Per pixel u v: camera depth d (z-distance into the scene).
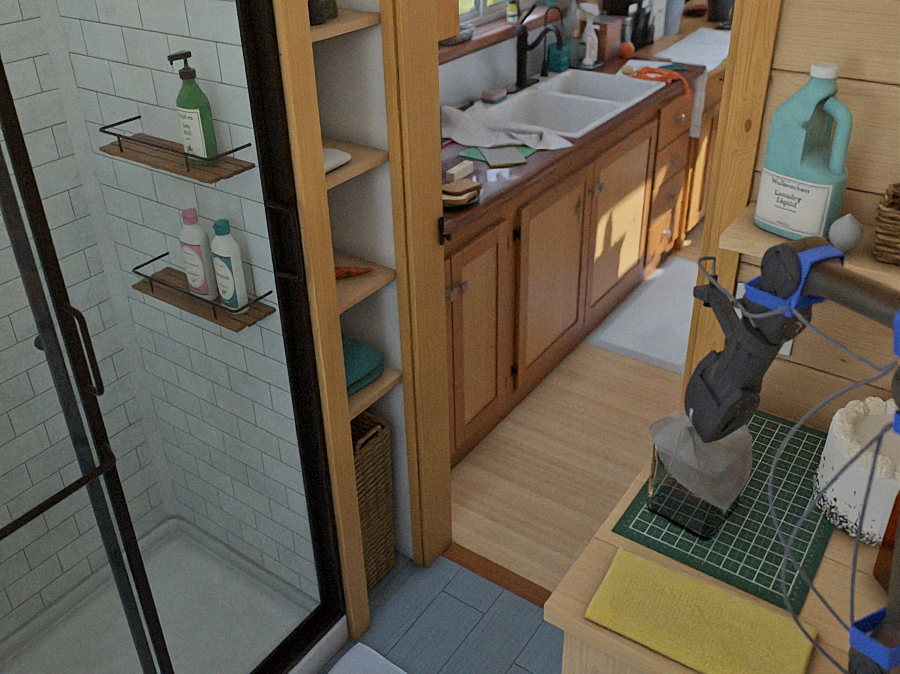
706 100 3.974
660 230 3.992
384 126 1.891
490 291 2.754
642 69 3.722
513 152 2.849
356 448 2.163
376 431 2.327
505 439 3.041
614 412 3.163
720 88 4.102
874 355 1.451
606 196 3.352
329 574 2.189
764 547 1.310
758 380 1.158
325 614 2.249
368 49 1.825
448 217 2.417
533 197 2.858
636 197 3.632
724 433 1.234
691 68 3.778
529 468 2.901
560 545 2.590
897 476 1.247
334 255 2.139
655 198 3.815
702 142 4.094
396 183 1.926
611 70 3.782
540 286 3.064
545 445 3.006
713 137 4.219
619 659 1.181
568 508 2.728
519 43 3.438
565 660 1.274
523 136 2.944
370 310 2.184
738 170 1.442
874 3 1.233
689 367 1.679
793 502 1.394
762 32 1.327
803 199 1.278
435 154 1.969
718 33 4.519
